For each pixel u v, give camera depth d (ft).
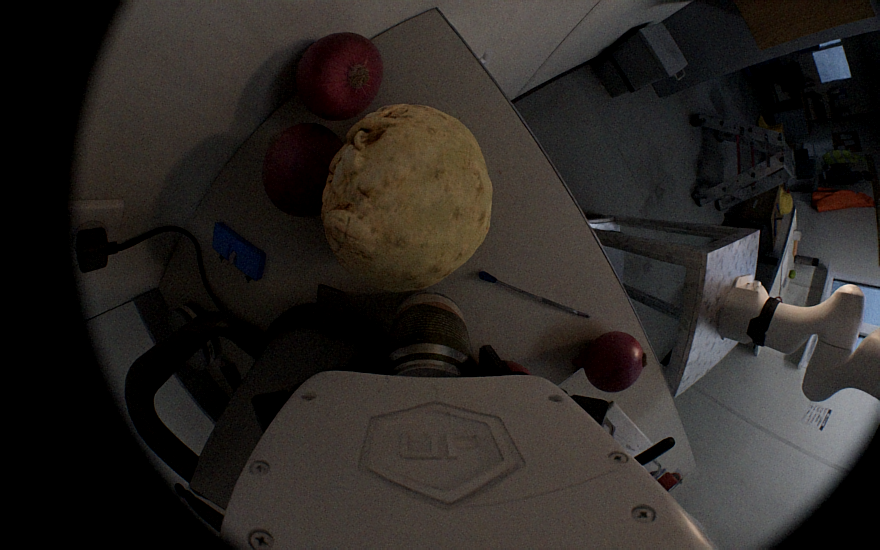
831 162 3.533
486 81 0.744
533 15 1.179
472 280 0.755
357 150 0.345
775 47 1.666
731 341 1.528
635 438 1.028
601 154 4.223
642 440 1.060
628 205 4.428
